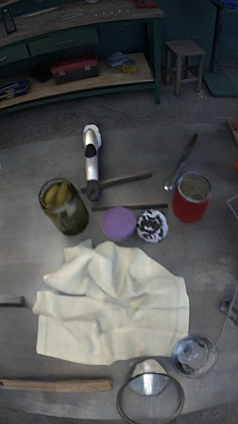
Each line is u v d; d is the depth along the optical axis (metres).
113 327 0.506
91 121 2.009
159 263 0.565
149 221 0.584
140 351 0.459
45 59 2.161
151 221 0.588
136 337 0.483
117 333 0.480
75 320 0.497
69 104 2.165
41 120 2.114
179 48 1.685
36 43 1.425
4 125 2.177
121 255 0.584
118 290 0.525
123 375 0.454
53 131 2.018
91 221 0.639
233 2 1.228
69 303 0.544
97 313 0.518
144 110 1.995
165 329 0.489
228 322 0.473
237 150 0.682
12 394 0.446
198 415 0.933
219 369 0.424
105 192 0.673
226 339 0.455
